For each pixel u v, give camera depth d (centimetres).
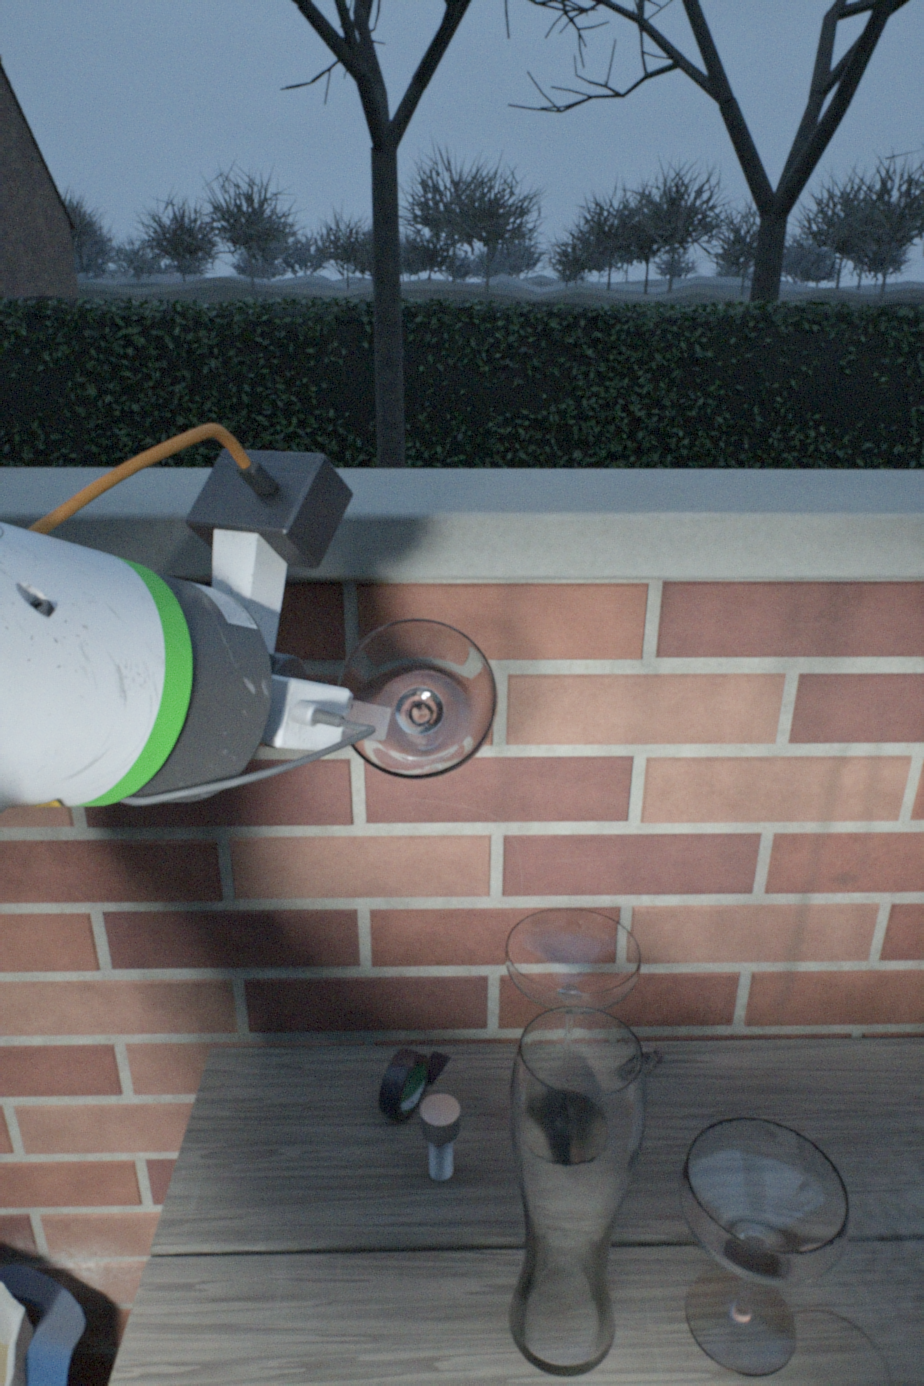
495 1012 85.6
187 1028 85.0
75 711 32.0
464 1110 78.2
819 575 68.3
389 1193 70.9
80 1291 98.1
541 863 79.1
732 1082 81.2
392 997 84.3
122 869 78.0
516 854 78.6
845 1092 80.3
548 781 76.1
